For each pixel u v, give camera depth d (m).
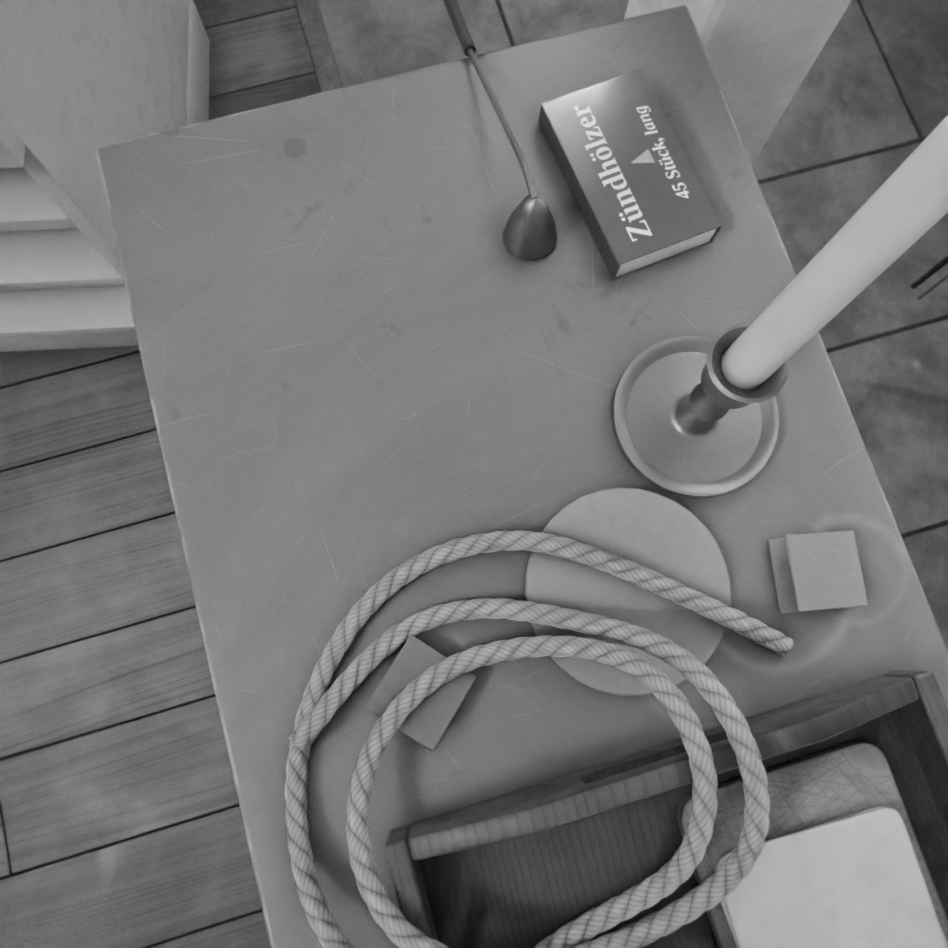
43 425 1.320
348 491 0.443
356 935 0.396
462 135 0.490
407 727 0.398
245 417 0.450
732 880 0.367
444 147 0.488
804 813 0.398
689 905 0.375
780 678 0.426
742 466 0.444
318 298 0.466
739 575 0.437
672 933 0.393
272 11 1.495
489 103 0.495
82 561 1.275
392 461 0.447
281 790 0.409
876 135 1.463
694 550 0.433
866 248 0.248
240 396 0.453
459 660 0.404
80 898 1.173
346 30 1.489
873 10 1.519
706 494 0.437
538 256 0.469
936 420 1.351
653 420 0.448
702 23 0.581
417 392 0.455
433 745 0.396
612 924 0.375
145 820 1.197
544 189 0.483
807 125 1.465
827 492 0.447
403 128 0.490
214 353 0.458
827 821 0.397
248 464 0.445
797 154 1.452
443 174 0.484
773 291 0.472
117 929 1.165
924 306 1.394
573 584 0.428
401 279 0.469
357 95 0.494
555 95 0.497
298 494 0.442
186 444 0.446
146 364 0.456
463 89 0.497
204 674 1.242
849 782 0.401
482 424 0.452
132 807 1.200
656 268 0.474
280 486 0.442
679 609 0.426
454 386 0.456
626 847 0.401
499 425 0.452
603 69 0.502
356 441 0.449
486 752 0.415
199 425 0.449
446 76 0.498
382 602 0.422
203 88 1.420
